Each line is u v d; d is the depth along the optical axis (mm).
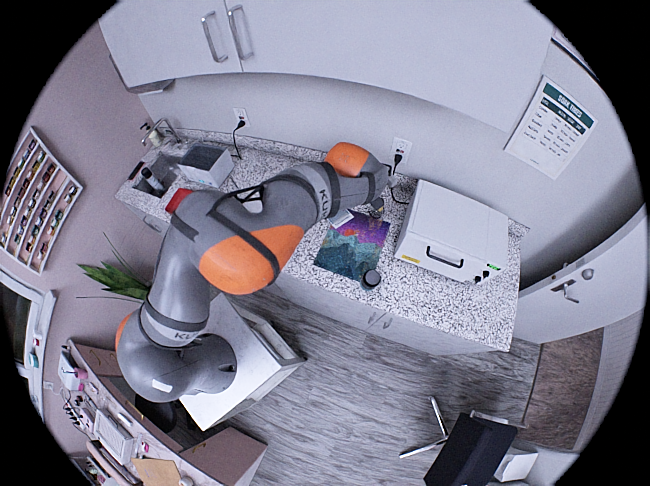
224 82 819
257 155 1148
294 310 1742
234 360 816
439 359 1542
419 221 735
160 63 423
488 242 695
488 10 148
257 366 821
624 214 394
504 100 271
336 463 1286
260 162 1127
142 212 1178
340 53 330
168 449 728
